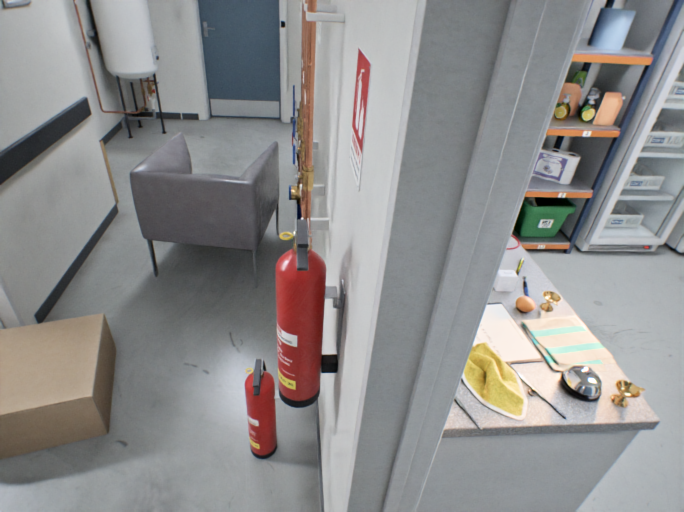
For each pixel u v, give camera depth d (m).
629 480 1.804
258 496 1.664
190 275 2.775
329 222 1.372
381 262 0.568
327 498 1.429
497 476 1.055
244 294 2.651
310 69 1.038
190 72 5.040
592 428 0.957
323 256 1.636
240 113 5.459
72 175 2.687
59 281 2.529
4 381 1.724
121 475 1.701
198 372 2.139
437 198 0.497
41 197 2.356
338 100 1.109
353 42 0.835
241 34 4.949
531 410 0.965
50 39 2.441
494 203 0.507
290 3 2.614
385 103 0.546
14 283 2.129
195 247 3.041
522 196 0.511
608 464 1.064
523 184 0.496
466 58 0.411
